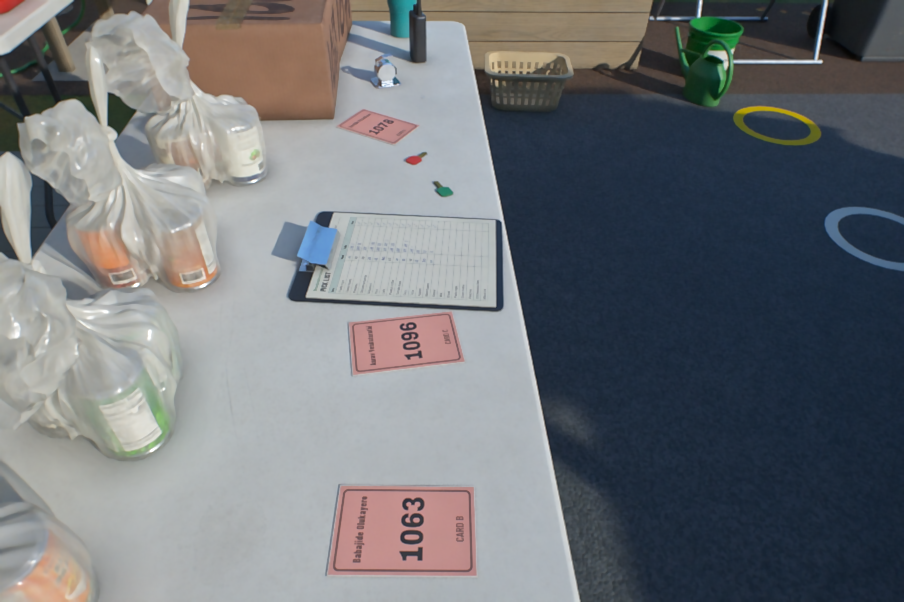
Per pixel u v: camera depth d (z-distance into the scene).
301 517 0.652
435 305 0.894
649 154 2.726
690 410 1.688
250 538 0.634
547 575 0.613
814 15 3.818
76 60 3.332
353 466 0.699
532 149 2.735
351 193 1.111
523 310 1.967
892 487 1.527
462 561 0.620
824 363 1.828
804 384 1.766
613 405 1.695
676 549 1.397
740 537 1.422
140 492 0.669
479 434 0.734
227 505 0.660
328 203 1.086
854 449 1.607
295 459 0.703
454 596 0.596
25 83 3.113
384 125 1.302
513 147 2.744
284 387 0.780
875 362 1.836
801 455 1.590
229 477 0.685
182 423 0.736
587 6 3.184
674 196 2.480
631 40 3.317
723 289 2.065
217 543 0.629
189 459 0.700
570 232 2.283
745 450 1.597
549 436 1.615
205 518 0.649
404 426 0.740
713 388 1.748
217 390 0.774
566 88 3.219
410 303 0.896
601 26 3.258
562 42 3.304
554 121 2.939
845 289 2.080
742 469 1.555
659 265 2.152
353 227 1.026
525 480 0.690
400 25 1.655
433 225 1.035
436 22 1.778
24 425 0.729
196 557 0.618
